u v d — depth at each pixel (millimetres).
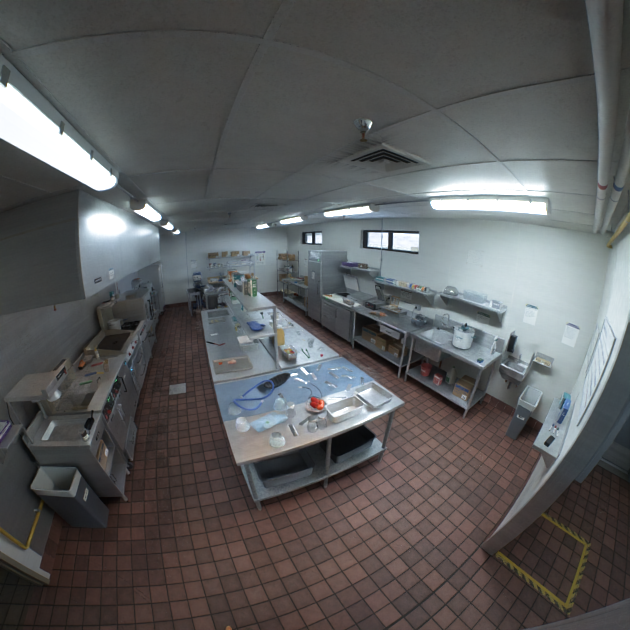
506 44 176
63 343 2042
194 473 2059
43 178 603
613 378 508
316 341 3438
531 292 2350
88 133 473
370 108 647
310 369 2690
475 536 1182
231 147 1022
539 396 2179
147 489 1686
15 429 748
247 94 552
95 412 1568
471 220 3045
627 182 341
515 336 2483
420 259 4163
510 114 425
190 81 417
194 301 8723
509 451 2039
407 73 405
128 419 2244
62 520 882
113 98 359
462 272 3393
